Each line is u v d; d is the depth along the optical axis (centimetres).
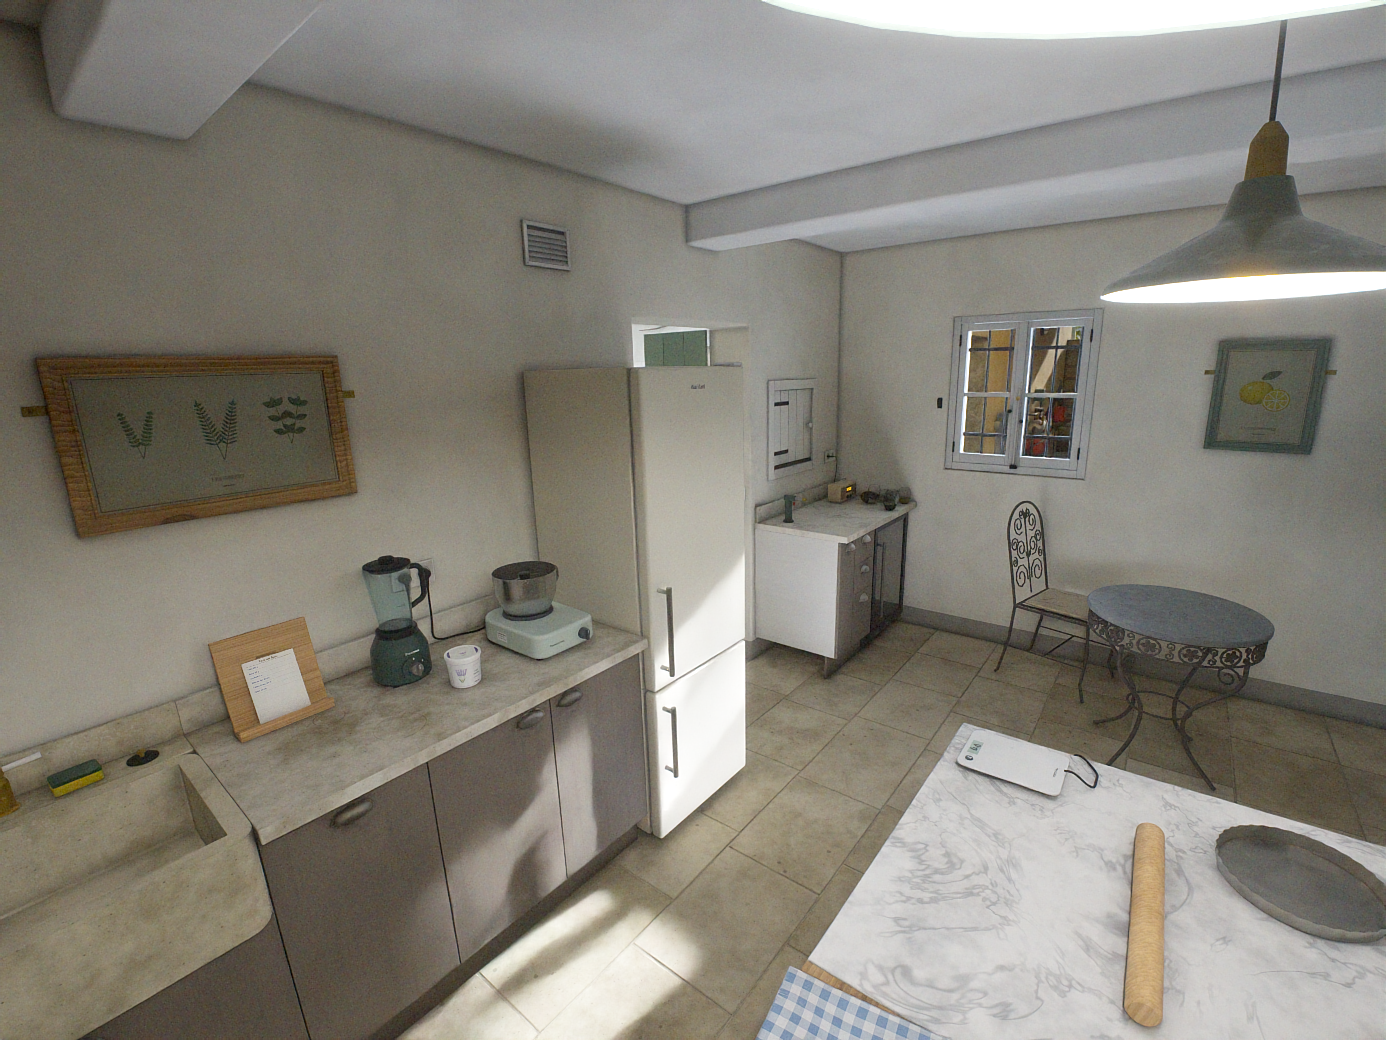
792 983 93.2
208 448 161.3
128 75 115.4
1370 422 283.7
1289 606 316.4
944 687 360.3
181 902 117.4
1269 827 117.1
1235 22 16.8
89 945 106.4
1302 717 314.8
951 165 222.5
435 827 166.3
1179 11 17.0
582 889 223.8
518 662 203.7
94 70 112.5
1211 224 305.6
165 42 105.0
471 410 222.5
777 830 251.1
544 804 196.9
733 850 241.5
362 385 191.7
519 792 188.1
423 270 201.9
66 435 138.0
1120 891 107.7
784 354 385.7
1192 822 123.3
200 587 164.7
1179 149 182.4
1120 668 267.7
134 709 156.2
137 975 112.8
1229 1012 85.5
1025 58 157.1
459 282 212.4
